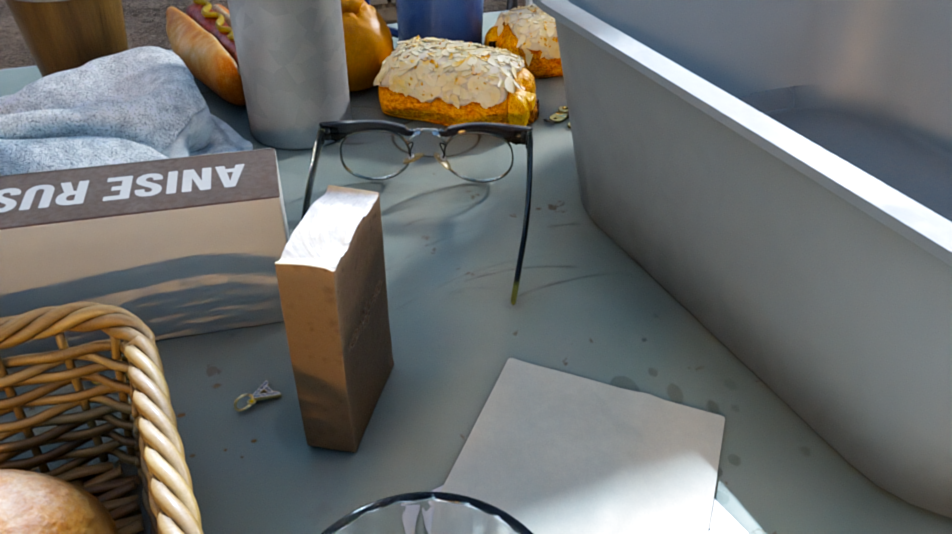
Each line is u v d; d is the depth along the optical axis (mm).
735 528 296
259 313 383
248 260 363
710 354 378
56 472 303
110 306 283
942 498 290
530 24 636
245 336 381
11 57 2479
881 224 252
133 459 309
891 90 536
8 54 2499
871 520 302
